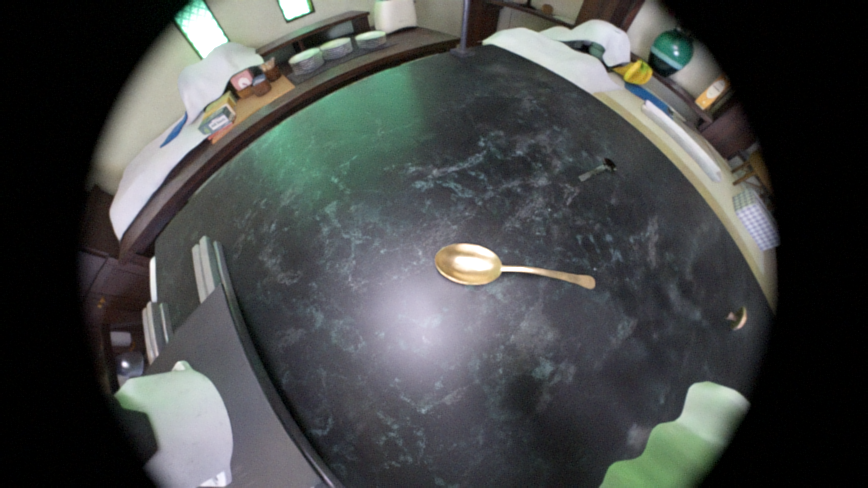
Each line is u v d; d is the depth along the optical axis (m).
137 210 0.450
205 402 0.141
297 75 0.654
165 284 0.257
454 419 0.199
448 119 0.347
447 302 0.242
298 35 0.606
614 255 0.254
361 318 0.238
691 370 0.184
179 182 0.488
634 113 0.488
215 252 0.256
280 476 0.135
